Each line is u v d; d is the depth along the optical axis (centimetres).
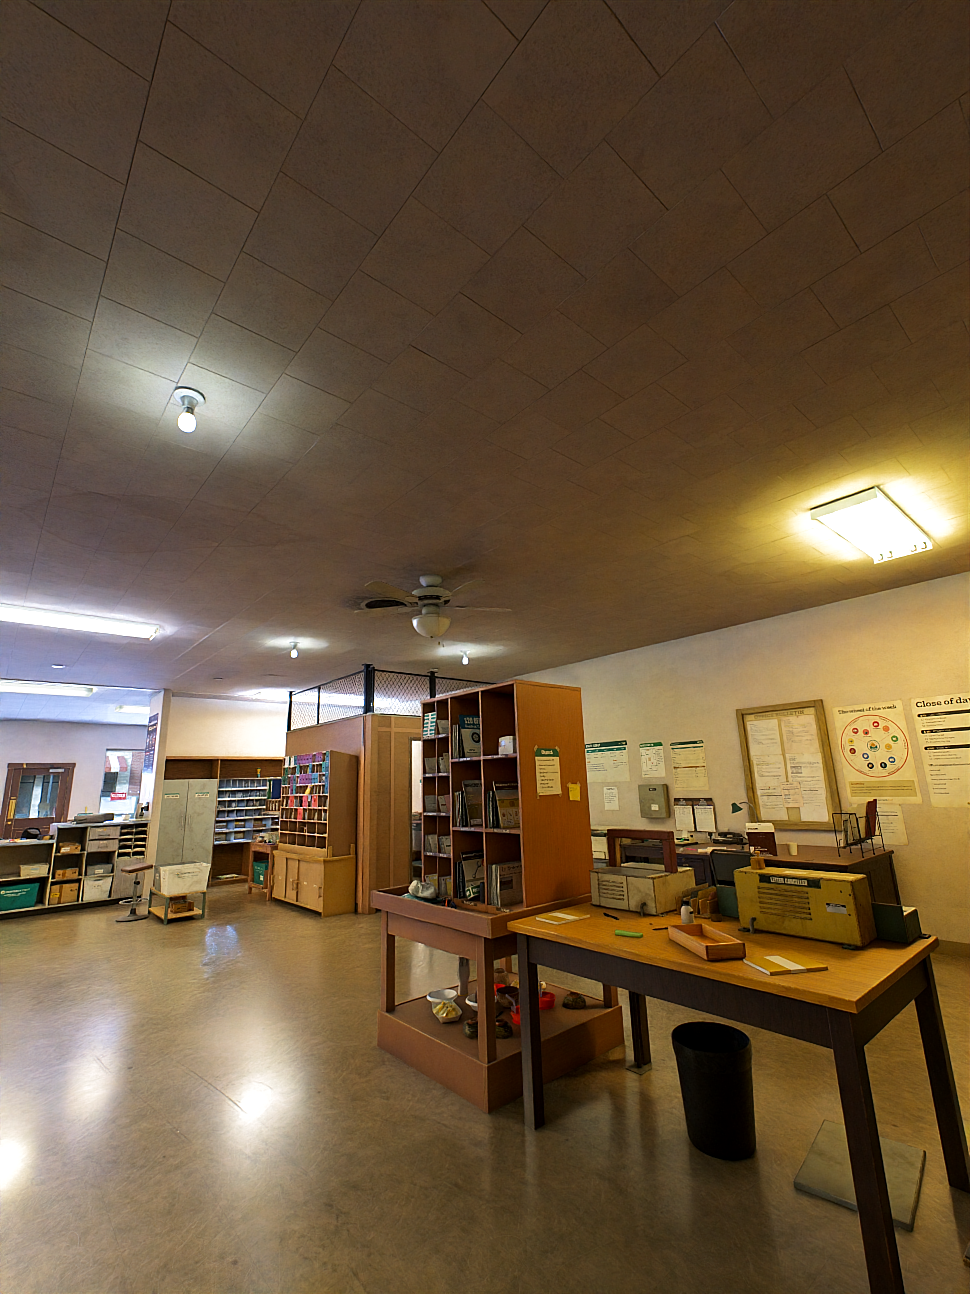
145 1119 262.8
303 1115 261.6
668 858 286.3
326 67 130.6
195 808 918.0
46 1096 286.2
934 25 126.9
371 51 128.0
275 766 1053.7
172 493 312.5
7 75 130.0
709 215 168.0
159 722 872.2
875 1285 153.0
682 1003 204.0
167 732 870.9
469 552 405.6
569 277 187.1
